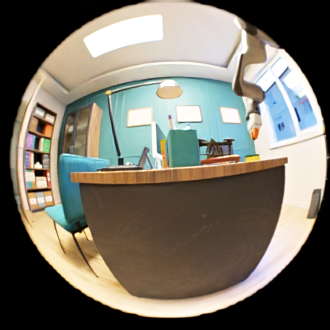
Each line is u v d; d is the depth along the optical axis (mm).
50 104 1320
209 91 2038
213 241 254
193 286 229
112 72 1642
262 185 268
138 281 233
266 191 266
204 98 2020
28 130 603
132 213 262
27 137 614
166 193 266
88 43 615
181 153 292
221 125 1983
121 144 1945
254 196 265
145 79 2064
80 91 1799
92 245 727
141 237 256
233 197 265
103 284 237
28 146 678
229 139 425
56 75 849
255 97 376
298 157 763
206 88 2051
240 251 247
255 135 425
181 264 246
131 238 255
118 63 1530
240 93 406
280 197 263
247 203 264
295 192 770
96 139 1834
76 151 1908
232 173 261
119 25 504
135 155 1924
